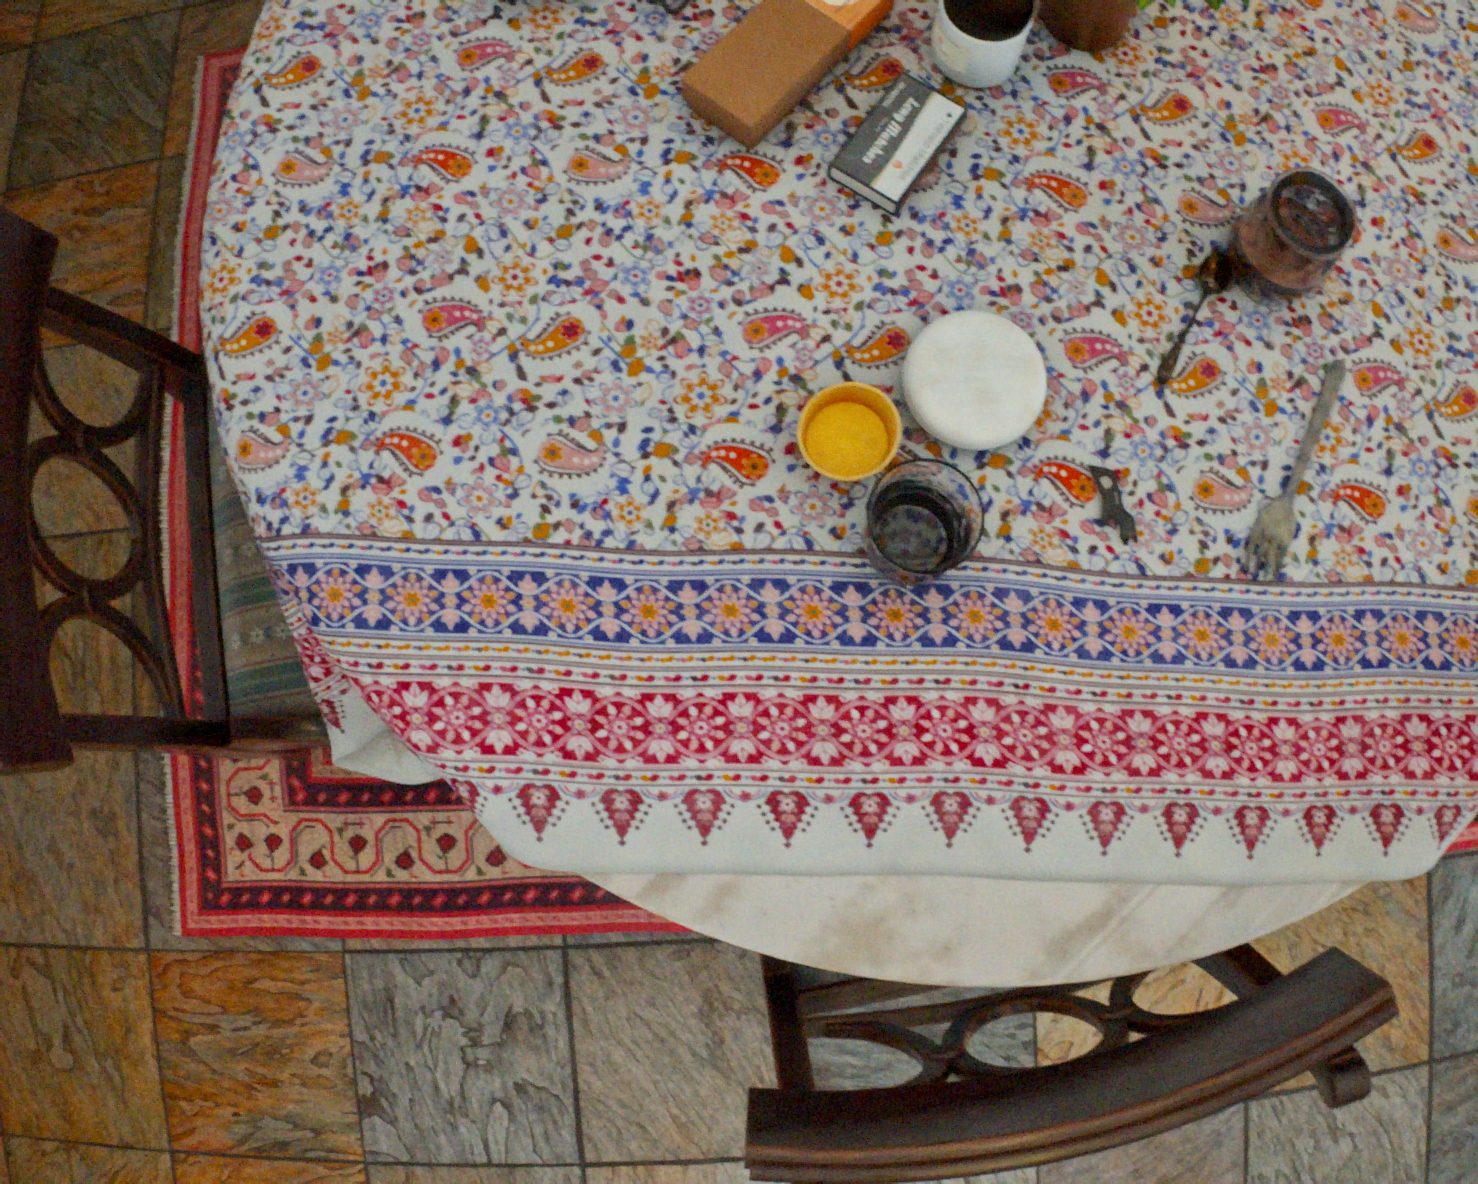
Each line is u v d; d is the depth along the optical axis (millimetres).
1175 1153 1596
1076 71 1011
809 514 960
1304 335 975
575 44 1020
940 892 921
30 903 1666
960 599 950
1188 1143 1597
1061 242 988
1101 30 977
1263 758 929
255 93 1007
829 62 983
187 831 1672
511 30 1024
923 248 989
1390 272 983
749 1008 1637
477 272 992
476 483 968
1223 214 991
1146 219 991
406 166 1007
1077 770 931
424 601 955
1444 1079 1596
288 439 968
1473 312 978
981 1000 1112
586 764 937
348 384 980
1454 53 1015
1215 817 923
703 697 943
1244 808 924
